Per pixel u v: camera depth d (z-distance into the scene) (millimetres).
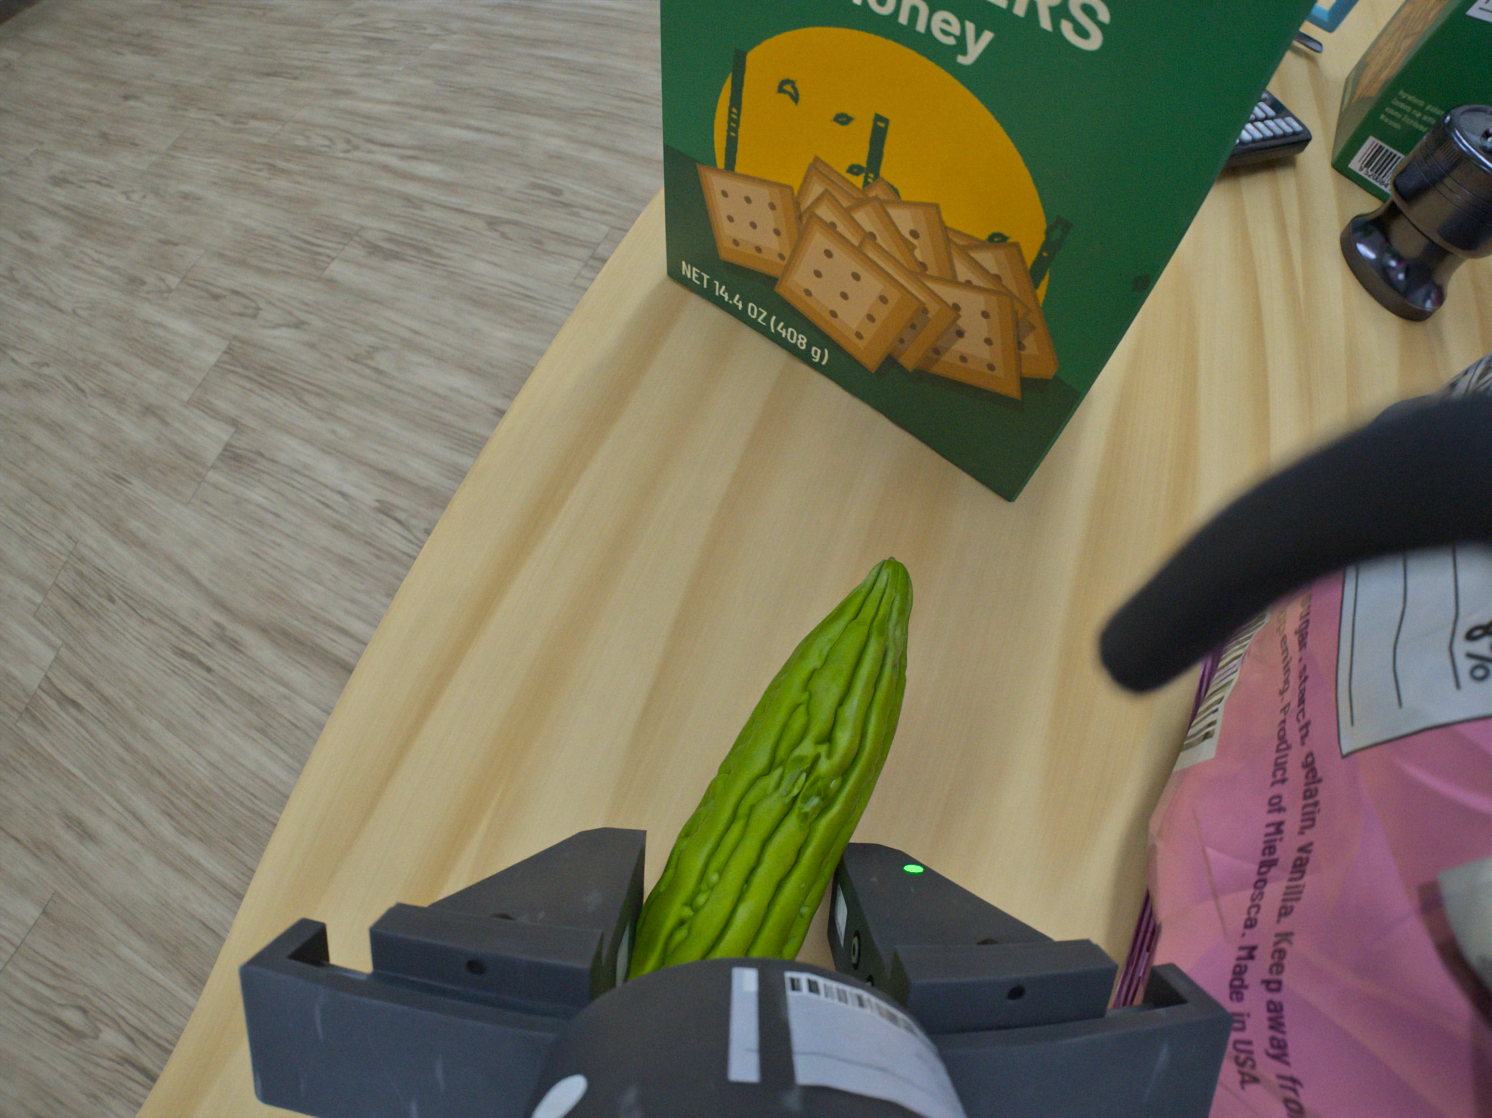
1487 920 82
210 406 1183
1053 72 134
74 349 1232
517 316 1274
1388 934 95
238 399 1190
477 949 104
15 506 1082
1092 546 241
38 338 1244
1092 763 212
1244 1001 123
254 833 904
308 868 189
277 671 1003
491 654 219
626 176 1429
